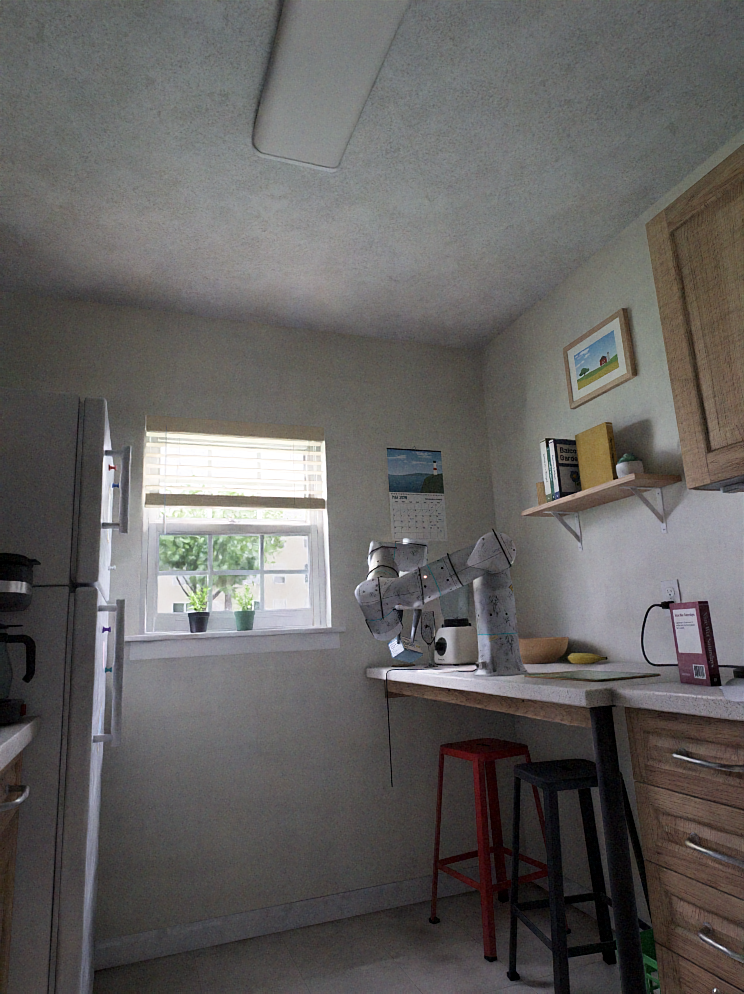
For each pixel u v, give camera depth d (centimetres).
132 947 215.8
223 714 243.1
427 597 190.7
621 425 227.0
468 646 253.6
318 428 281.4
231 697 245.4
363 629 269.6
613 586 228.4
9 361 244.3
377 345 302.6
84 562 150.4
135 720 232.3
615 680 155.0
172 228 216.2
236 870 233.0
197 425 262.9
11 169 186.1
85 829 139.0
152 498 251.4
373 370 298.9
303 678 256.5
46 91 160.7
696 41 155.5
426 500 293.0
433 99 168.8
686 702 120.1
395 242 230.0
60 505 151.3
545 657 234.4
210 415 267.0
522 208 214.6
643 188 207.6
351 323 288.4
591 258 244.9
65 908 134.5
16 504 148.1
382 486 287.3
